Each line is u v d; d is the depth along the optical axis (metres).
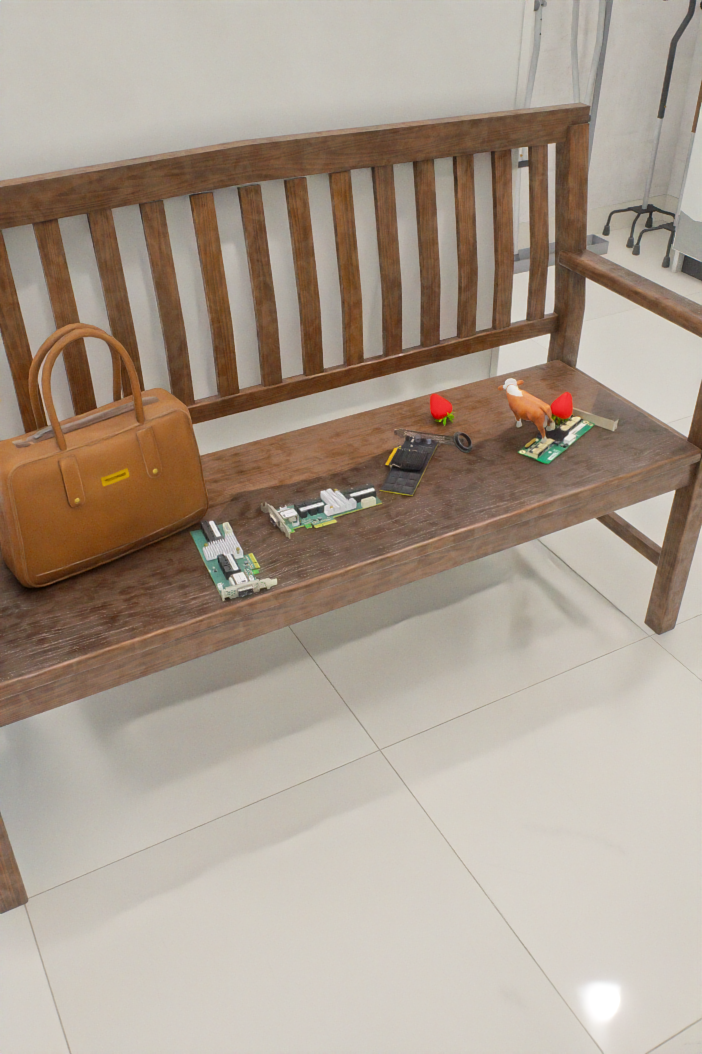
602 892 1.451
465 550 1.506
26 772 1.631
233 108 1.490
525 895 1.447
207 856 1.501
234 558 1.390
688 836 1.530
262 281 1.569
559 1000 1.320
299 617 1.407
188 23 1.396
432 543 1.449
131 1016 1.302
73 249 1.485
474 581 2.035
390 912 1.424
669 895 1.447
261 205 1.525
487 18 1.612
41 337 1.533
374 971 1.352
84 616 1.311
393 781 1.616
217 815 1.562
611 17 3.245
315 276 1.608
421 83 1.616
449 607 1.969
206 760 1.652
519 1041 1.276
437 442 1.658
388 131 1.566
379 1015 1.303
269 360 1.632
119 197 1.417
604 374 2.781
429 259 1.697
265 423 1.824
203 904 1.435
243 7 1.420
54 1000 1.320
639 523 2.200
